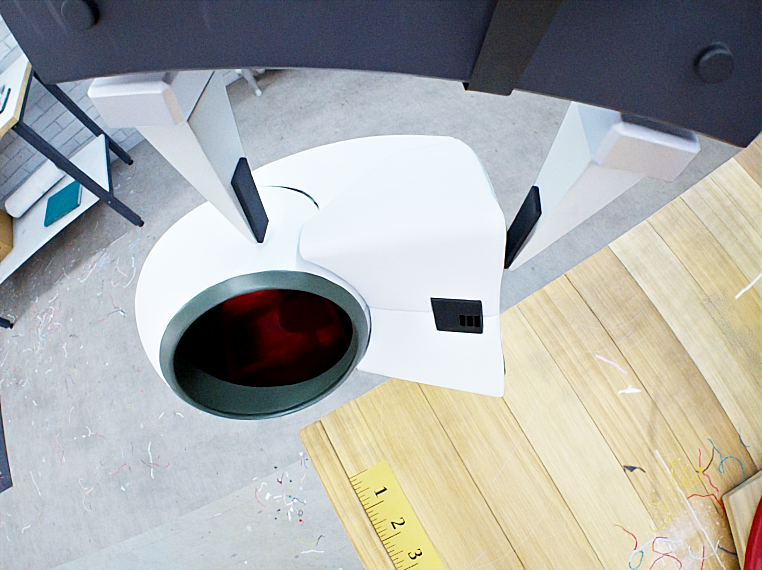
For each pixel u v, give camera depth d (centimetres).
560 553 22.6
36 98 138.0
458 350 15.3
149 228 163.8
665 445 23.6
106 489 124.1
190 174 9.4
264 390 17.6
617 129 6.2
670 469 22.9
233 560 108.4
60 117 152.5
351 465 27.6
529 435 26.0
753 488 19.7
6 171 153.9
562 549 22.7
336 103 167.8
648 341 26.5
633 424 24.7
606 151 6.7
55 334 155.1
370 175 13.7
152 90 6.4
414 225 11.0
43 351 153.4
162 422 129.8
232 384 17.1
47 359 151.2
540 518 23.8
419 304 14.2
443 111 154.8
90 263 165.1
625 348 26.7
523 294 122.4
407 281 13.1
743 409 22.9
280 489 114.6
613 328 27.4
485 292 12.7
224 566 108.0
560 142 8.9
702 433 23.2
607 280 28.7
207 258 13.3
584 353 27.2
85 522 120.5
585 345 27.4
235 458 120.6
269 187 16.1
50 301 163.2
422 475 26.5
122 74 5.6
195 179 9.6
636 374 25.9
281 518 111.2
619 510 22.8
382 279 13.3
